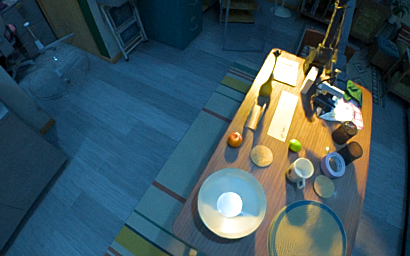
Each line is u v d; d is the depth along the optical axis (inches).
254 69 84.71
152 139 67.18
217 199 29.35
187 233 27.15
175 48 90.98
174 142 66.78
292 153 33.66
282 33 99.79
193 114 72.54
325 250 25.36
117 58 85.84
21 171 44.39
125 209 55.48
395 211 54.06
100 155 63.75
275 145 34.39
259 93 39.92
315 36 50.56
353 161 32.89
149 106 74.01
